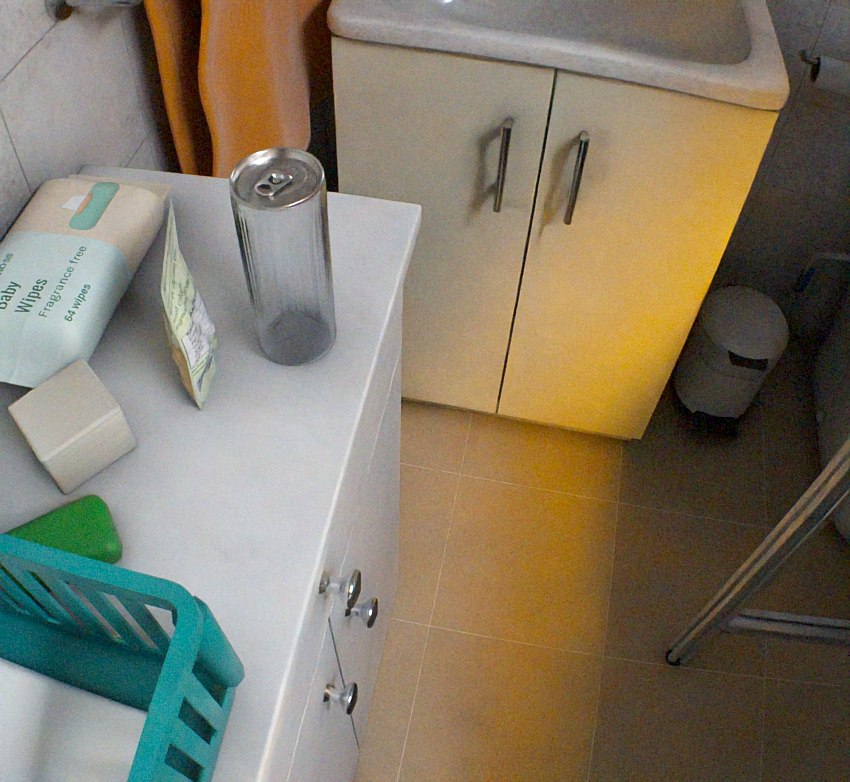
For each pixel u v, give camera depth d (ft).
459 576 4.567
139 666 1.434
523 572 4.592
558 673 4.254
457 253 3.827
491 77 2.999
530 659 4.297
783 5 3.686
